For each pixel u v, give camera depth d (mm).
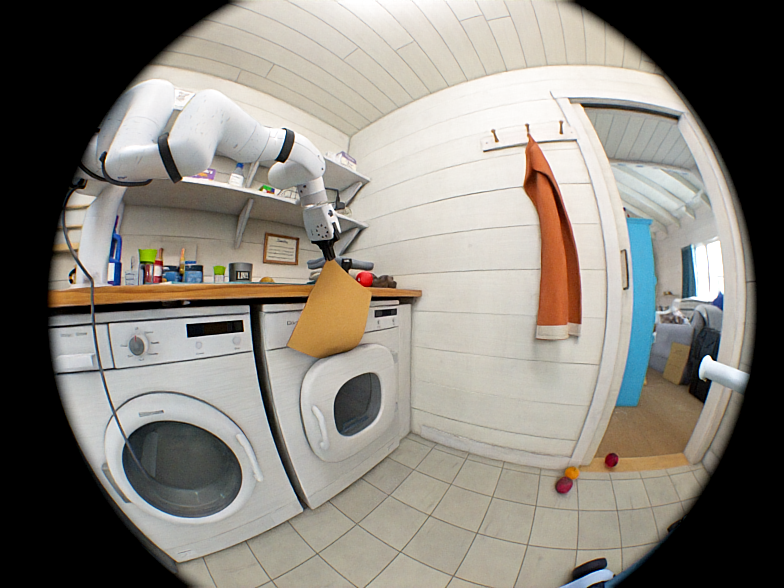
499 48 413
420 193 1018
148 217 390
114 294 121
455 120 842
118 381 124
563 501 415
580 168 533
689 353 628
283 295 462
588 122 446
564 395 650
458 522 467
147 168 80
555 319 567
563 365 662
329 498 564
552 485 526
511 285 791
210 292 309
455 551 336
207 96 86
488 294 853
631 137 486
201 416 269
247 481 317
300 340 489
